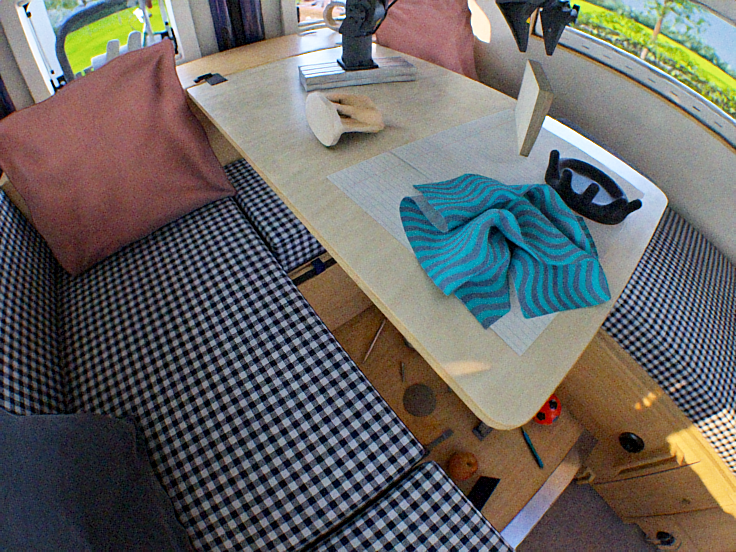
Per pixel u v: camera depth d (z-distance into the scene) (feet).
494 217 0.876
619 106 2.553
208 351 1.620
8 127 1.241
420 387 3.000
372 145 1.414
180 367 1.555
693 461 1.587
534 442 2.627
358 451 1.341
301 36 2.855
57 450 0.790
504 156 1.397
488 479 2.329
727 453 1.256
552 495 2.300
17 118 1.270
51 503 0.637
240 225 2.201
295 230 2.177
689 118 1.962
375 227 1.089
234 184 2.503
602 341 2.089
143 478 1.037
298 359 1.611
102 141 1.631
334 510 1.182
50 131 1.401
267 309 1.784
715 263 2.048
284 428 1.396
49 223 1.613
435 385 3.020
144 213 1.956
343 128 1.305
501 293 0.916
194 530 1.078
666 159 2.379
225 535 1.083
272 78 2.017
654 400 1.793
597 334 2.127
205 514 1.128
